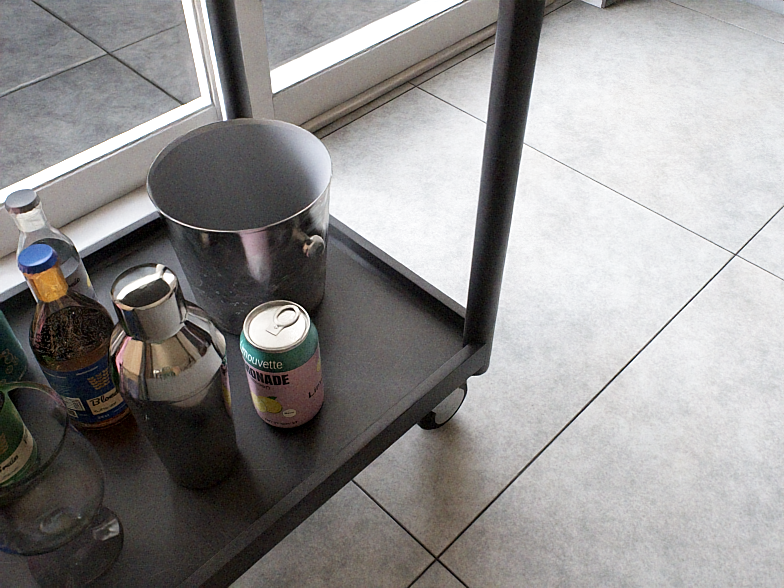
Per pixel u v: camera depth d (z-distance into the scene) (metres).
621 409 0.855
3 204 0.968
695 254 1.031
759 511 0.769
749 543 0.746
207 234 0.641
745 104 1.288
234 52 0.793
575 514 0.766
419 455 0.813
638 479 0.794
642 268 1.012
